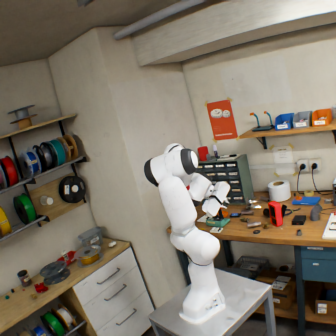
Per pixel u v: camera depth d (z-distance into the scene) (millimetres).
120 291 2054
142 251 2142
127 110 1892
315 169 1927
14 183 1720
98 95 1874
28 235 1942
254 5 1391
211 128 2384
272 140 2106
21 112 1785
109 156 2002
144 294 2232
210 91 2277
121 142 1884
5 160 1678
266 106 2048
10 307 1550
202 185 1523
